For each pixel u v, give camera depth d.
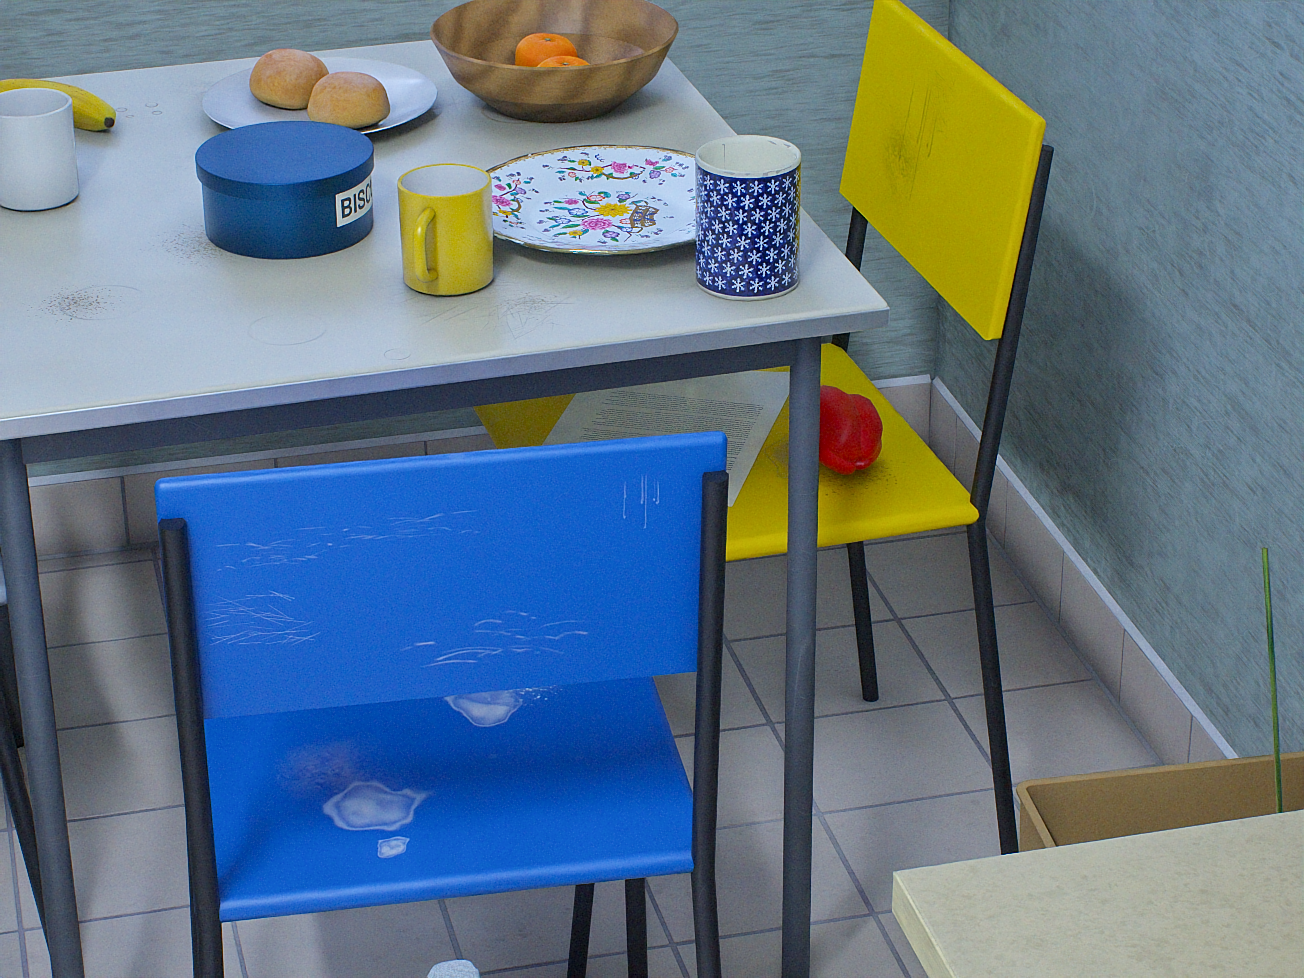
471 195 2.532
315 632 2.164
